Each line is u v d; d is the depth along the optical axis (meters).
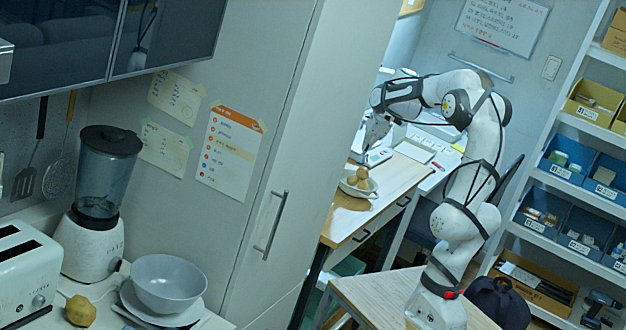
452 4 4.491
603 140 4.313
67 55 1.417
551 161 4.095
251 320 2.315
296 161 2.059
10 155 1.939
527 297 4.313
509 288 3.619
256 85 1.893
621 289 4.463
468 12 4.451
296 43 1.821
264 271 2.223
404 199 3.301
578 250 4.146
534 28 4.318
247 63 1.890
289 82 1.853
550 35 4.302
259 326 2.409
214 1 1.772
